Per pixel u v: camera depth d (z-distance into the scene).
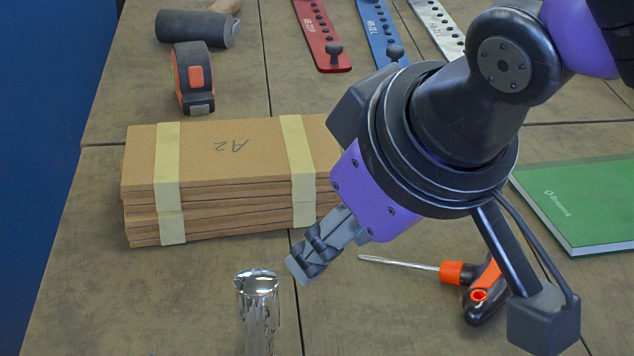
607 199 0.807
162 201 0.749
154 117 0.993
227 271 0.730
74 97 1.534
